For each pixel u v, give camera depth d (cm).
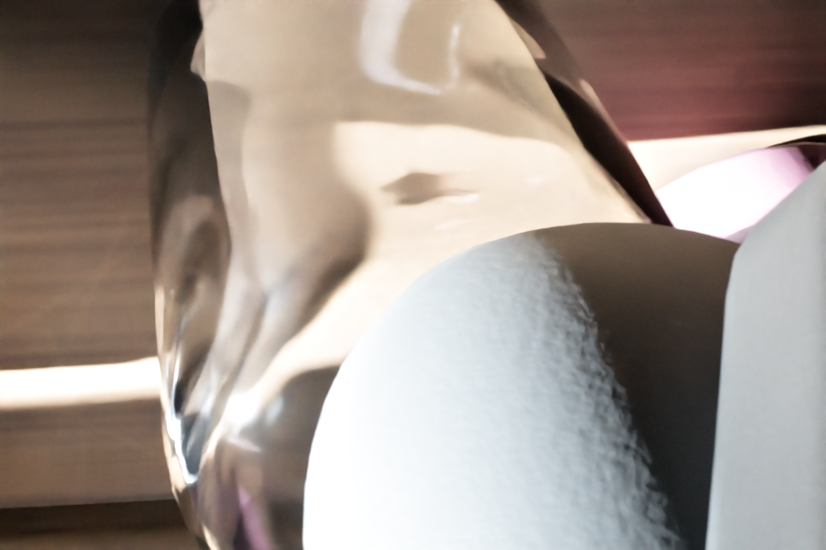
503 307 5.4
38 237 15.1
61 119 14.3
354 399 5.4
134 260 15.5
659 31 14.8
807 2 14.9
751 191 15.1
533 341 5.2
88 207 15.0
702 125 15.7
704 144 15.8
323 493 5.1
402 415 5.2
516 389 5.0
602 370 5.0
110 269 15.5
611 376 5.0
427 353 5.4
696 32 14.9
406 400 5.2
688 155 15.9
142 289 15.7
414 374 5.3
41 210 14.9
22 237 15.0
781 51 15.3
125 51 14.0
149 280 15.6
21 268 15.3
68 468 17.1
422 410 5.1
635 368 5.1
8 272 15.3
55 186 14.7
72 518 18.5
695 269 5.7
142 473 17.4
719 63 15.2
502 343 5.2
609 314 5.3
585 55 14.9
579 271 5.6
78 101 14.2
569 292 5.5
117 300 15.7
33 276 15.4
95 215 15.0
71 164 14.6
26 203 14.8
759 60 15.3
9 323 15.7
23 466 17.0
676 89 15.3
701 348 5.2
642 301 5.4
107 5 13.7
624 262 5.7
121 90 14.2
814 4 15.0
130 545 18.3
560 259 5.7
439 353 5.3
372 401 5.3
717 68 15.2
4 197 14.7
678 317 5.3
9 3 13.5
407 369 5.4
